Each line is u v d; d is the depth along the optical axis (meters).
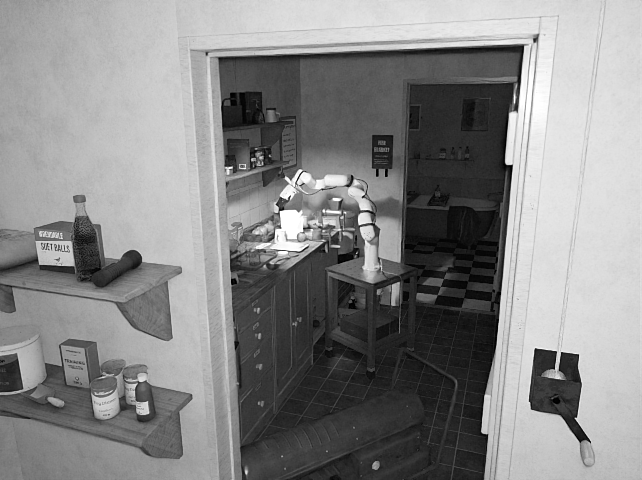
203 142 1.481
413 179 7.059
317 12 1.242
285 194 3.638
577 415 1.182
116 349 1.758
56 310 1.811
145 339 1.701
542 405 1.203
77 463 1.984
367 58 4.296
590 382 1.241
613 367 1.214
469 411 3.148
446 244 6.774
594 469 1.291
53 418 1.562
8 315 1.905
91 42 1.483
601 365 1.222
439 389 3.389
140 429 1.504
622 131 1.087
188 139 1.449
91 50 1.490
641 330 1.172
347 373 3.596
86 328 1.782
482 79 4.032
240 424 2.697
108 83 1.498
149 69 1.440
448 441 2.873
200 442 1.733
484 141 6.634
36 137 1.643
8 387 1.681
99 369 1.747
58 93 1.570
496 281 4.556
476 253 6.369
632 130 1.081
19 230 1.774
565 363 1.244
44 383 1.755
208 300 1.580
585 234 1.162
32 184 1.700
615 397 1.230
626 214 1.124
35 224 1.741
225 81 3.363
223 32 1.337
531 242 1.203
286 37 1.280
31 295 1.835
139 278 1.466
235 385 1.771
